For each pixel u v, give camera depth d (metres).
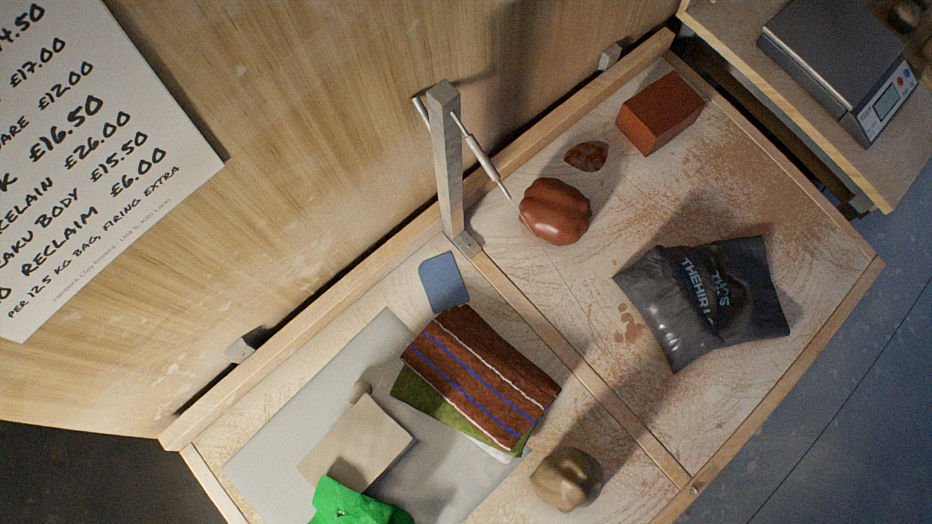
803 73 1.077
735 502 1.699
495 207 1.114
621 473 0.972
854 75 1.047
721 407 1.006
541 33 0.883
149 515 1.660
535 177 1.134
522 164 1.141
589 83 1.142
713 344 0.973
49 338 0.569
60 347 0.596
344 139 0.733
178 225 0.613
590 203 1.119
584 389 1.015
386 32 0.623
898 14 1.132
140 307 0.668
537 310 1.055
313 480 0.876
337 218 0.885
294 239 0.836
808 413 1.781
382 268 1.031
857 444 1.748
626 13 1.051
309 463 0.884
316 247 0.907
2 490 1.655
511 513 0.952
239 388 0.963
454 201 0.943
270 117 0.595
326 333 1.039
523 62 0.920
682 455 0.981
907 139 1.092
